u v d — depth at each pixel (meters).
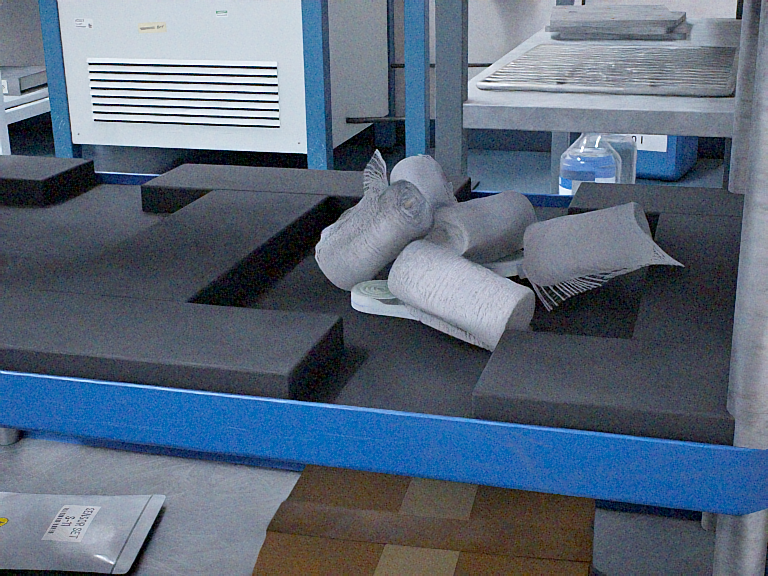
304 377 0.707
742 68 1.039
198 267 0.884
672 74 1.549
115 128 3.425
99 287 0.842
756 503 0.622
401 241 0.854
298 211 1.040
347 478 1.021
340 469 1.037
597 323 0.831
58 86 3.425
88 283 0.852
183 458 1.367
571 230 0.879
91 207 1.181
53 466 1.354
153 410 0.711
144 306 0.800
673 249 0.906
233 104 3.291
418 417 0.660
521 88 1.496
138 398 0.711
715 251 0.899
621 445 0.631
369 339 0.809
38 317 0.783
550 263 0.877
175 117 3.358
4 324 0.771
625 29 2.011
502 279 0.767
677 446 0.622
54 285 0.849
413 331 0.823
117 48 3.340
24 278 0.958
